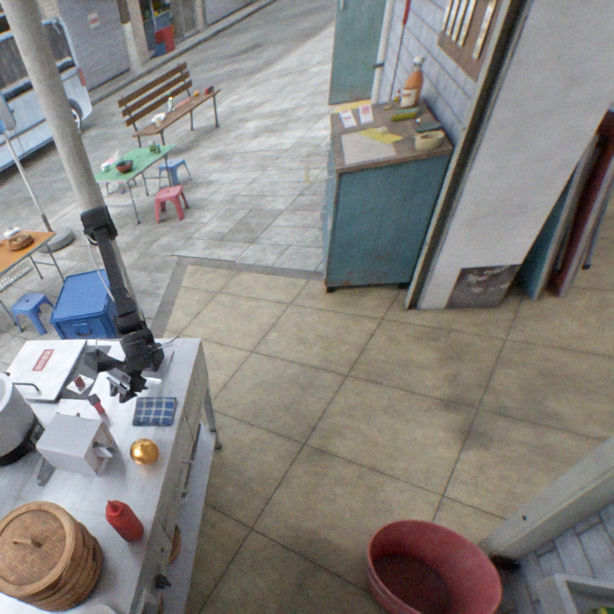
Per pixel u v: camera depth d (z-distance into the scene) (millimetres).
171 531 1086
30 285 3690
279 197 3429
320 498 1565
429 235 1792
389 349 1964
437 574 1279
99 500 1012
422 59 1893
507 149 1459
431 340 1927
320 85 5316
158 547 978
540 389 1605
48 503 850
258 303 2515
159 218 3871
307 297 2415
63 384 1356
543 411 1543
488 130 1432
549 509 903
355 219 2000
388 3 3010
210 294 2737
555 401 1555
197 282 2889
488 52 1300
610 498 789
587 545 862
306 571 1405
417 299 2073
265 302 2501
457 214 1678
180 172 4591
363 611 1280
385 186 1843
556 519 900
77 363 1439
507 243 1712
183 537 1457
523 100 1344
